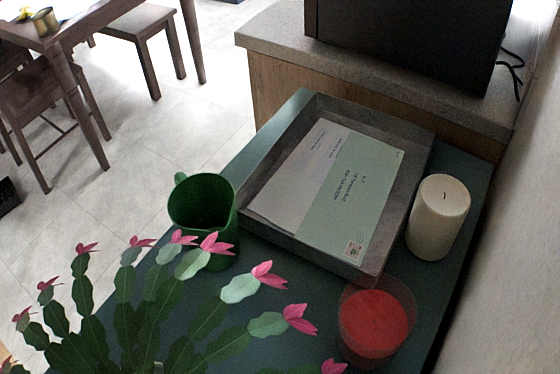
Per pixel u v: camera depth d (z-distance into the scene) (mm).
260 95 967
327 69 791
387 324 426
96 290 1505
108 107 2280
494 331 259
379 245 556
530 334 182
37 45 1366
